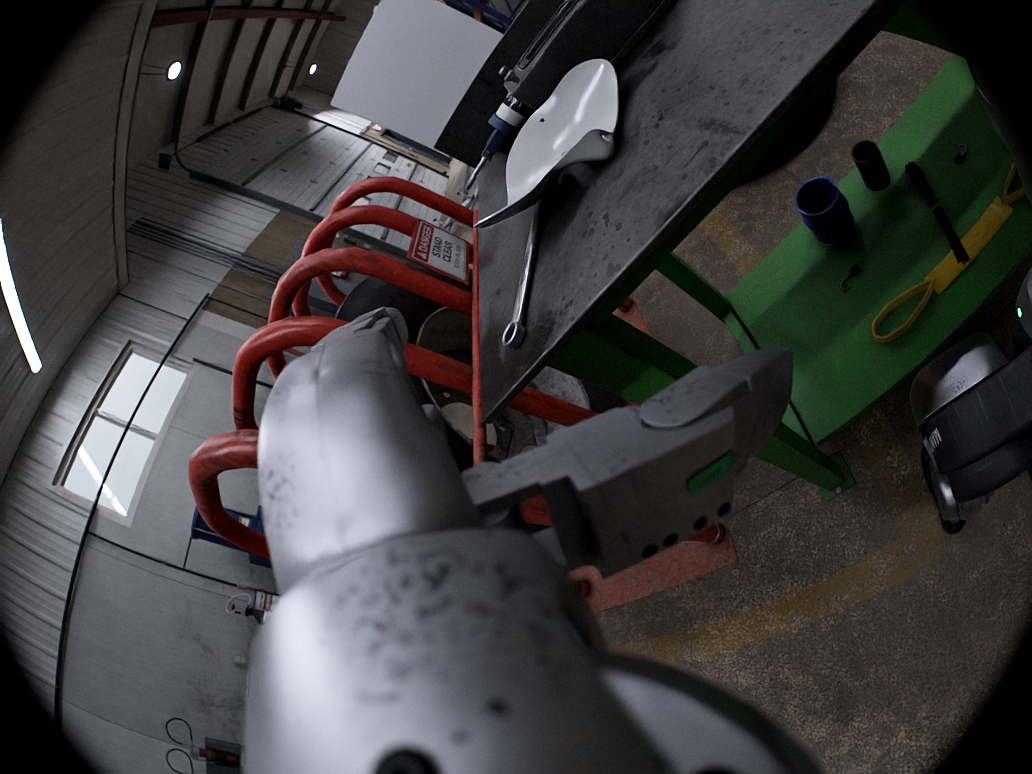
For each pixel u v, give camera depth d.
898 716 0.338
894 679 0.395
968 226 0.374
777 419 0.092
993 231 0.318
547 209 0.324
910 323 0.493
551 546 0.084
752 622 0.756
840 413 0.606
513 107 0.459
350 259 0.779
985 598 0.294
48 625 0.983
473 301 0.889
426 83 1.660
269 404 0.073
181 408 2.614
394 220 0.965
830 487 0.693
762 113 0.137
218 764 1.151
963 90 0.302
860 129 0.750
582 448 0.076
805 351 0.709
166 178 3.756
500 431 1.365
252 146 5.225
